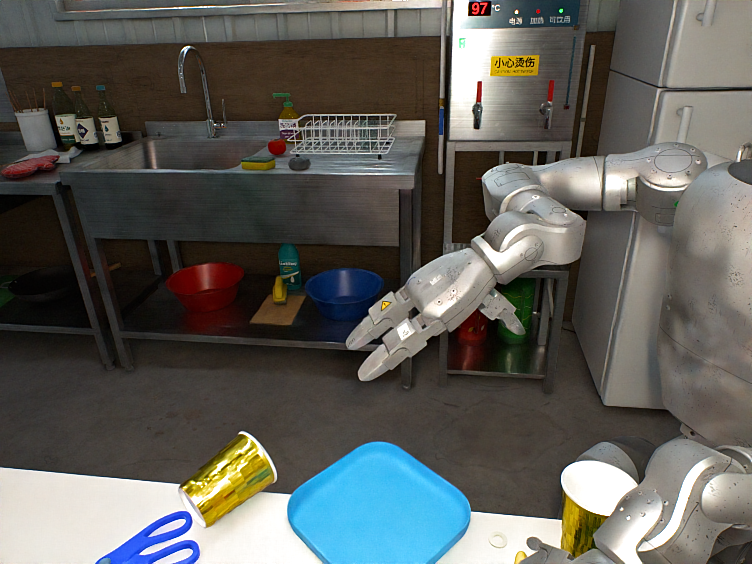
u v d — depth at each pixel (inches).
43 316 88.17
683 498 15.17
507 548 23.67
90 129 88.57
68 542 24.60
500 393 79.35
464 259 22.13
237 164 88.21
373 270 98.01
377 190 66.81
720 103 55.45
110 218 73.90
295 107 87.08
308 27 86.58
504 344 86.17
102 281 79.50
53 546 24.44
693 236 21.92
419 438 71.41
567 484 23.06
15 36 93.96
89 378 85.74
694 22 52.67
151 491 27.15
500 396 78.73
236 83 86.73
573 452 68.34
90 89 90.56
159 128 91.13
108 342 86.24
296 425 74.40
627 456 29.91
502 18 66.47
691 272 22.03
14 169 75.23
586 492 23.56
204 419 76.08
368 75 83.36
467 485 64.06
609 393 72.59
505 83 69.70
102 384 84.20
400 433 72.37
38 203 101.72
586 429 72.01
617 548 15.20
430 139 86.31
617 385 71.87
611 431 71.54
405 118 85.42
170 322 85.19
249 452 25.60
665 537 14.79
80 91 90.96
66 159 82.67
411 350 21.63
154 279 99.69
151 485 27.50
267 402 79.06
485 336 86.35
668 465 16.00
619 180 24.58
